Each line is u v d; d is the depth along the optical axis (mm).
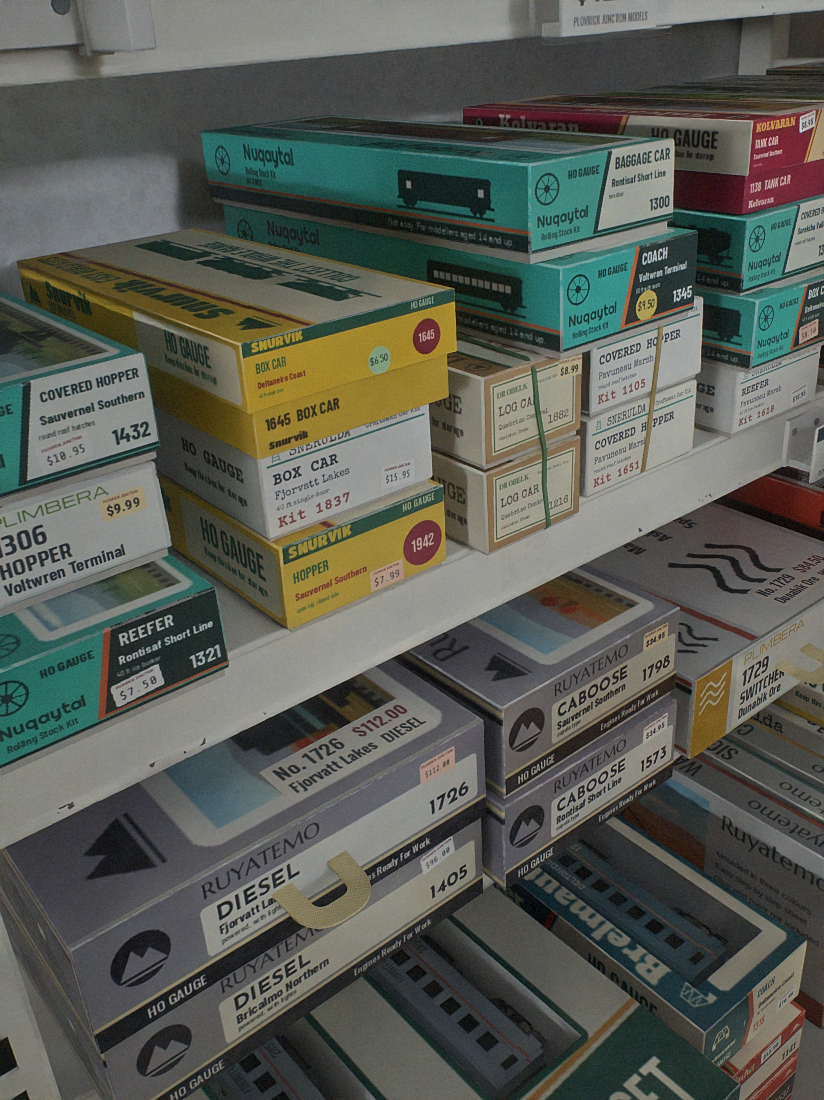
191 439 408
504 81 731
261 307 377
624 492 516
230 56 317
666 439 516
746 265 504
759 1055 596
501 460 433
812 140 508
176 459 427
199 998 400
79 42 284
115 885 374
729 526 709
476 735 448
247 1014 419
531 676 475
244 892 391
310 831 403
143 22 264
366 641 437
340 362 364
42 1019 451
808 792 699
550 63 752
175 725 389
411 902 464
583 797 515
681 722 573
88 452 347
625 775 533
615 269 424
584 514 502
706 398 550
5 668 322
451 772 446
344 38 340
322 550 395
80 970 354
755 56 859
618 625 509
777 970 592
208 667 370
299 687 422
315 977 439
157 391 407
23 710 329
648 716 529
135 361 347
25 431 331
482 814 470
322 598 403
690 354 505
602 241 431
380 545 413
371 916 449
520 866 500
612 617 516
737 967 592
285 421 361
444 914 484
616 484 504
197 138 605
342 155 480
